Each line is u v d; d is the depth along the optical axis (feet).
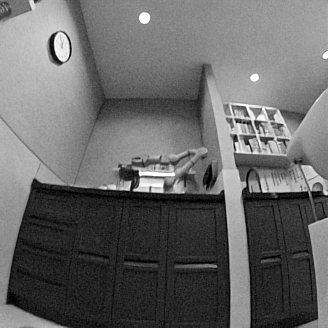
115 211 3.274
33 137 3.507
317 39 4.534
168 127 7.072
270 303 2.247
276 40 5.053
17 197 2.961
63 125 4.801
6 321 1.477
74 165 5.635
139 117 7.366
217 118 4.675
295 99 7.299
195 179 5.851
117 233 3.045
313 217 3.084
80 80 5.475
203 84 6.425
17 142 2.956
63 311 2.161
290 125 7.448
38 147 3.721
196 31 5.240
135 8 4.553
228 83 7.089
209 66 6.294
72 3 3.817
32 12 2.497
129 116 7.398
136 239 3.022
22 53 2.650
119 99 8.042
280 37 4.912
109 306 2.320
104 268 2.701
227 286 2.543
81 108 5.840
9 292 2.147
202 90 6.654
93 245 2.913
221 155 4.019
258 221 3.107
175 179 3.882
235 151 5.441
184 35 5.405
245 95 7.551
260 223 3.084
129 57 6.224
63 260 2.685
